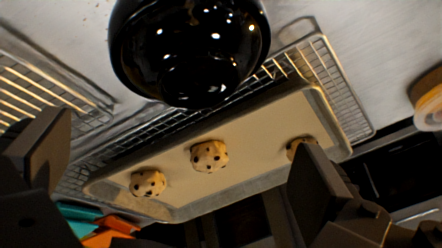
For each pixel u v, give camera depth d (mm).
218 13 266
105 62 398
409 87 574
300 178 139
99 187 552
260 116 502
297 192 140
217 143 521
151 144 507
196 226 1775
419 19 449
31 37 352
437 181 1807
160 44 268
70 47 372
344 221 99
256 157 601
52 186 123
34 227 69
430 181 1820
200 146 513
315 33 401
